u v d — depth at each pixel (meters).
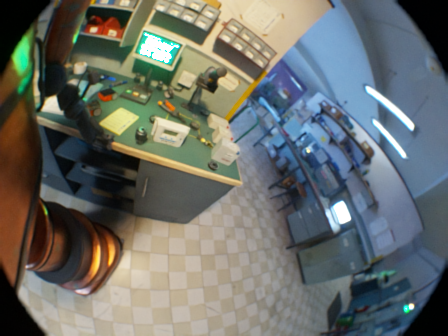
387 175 1.152
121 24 0.335
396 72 0.630
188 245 1.103
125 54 0.516
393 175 1.055
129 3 0.202
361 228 1.342
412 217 0.616
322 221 1.447
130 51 0.513
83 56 0.388
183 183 0.612
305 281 1.448
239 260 1.280
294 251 1.854
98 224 0.583
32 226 0.052
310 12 0.371
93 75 0.138
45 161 0.342
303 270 1.562
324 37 1.697
